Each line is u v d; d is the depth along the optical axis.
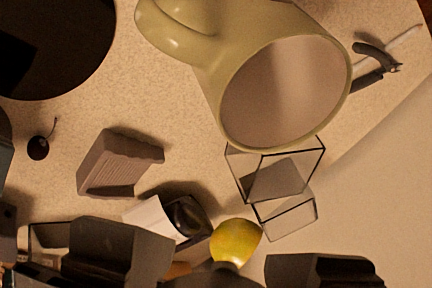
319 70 0.246
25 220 0.400
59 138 0.326
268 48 0.306
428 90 0.461
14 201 0.368
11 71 0.251
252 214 0.557
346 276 0.119
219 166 0.437
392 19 0.340
